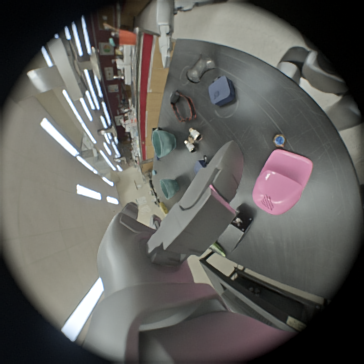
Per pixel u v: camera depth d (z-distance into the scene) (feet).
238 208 0.847
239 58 0.267
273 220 0.511
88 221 4.409
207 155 1.028
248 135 0.538
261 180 0.456
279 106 0.273
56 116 2.259
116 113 20.636
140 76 2.414
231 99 0.492
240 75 0.344
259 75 0.258
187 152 1.370
